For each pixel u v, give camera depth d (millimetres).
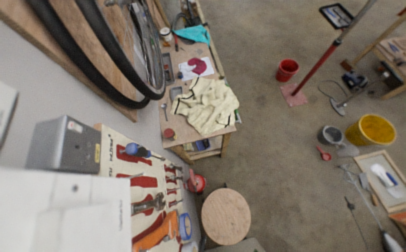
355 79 1897
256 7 2778
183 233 692
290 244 1379
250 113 1927
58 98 284
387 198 1477
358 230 1392
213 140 1502
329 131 1721
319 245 1364
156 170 639
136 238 386
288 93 2006
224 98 971
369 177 1545
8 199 113
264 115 1905
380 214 1430
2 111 186
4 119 186
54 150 213
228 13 2754
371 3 984
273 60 2254
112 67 484
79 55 293
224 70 2230
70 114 302
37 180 134
